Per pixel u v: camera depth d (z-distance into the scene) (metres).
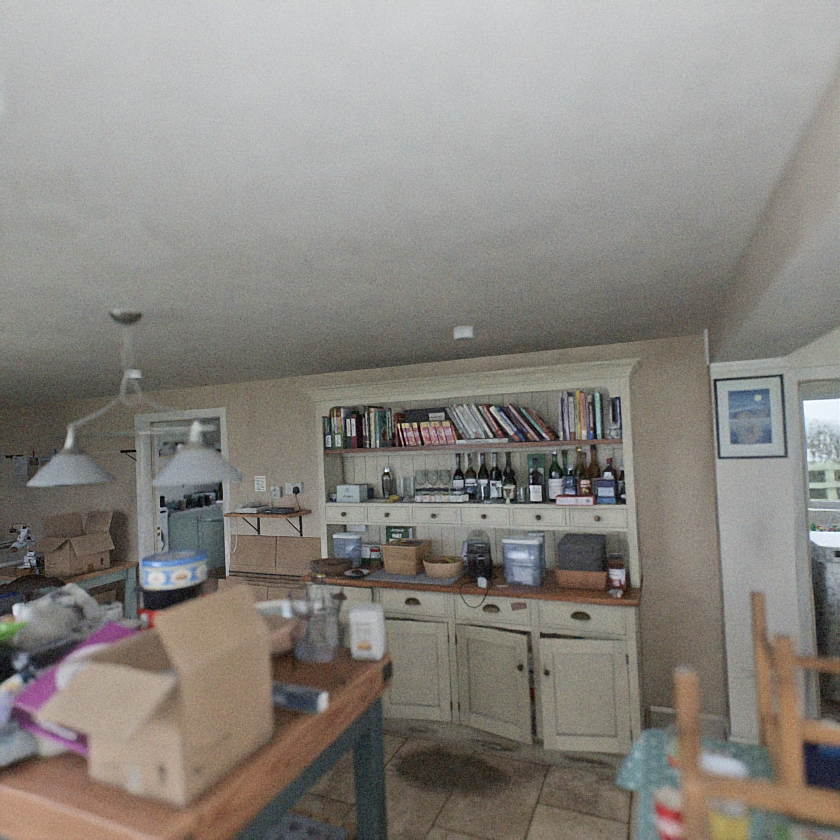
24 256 1.404
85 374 3.574
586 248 1.540
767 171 1.116
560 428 3.188
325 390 3.682
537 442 3.187
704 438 3.088
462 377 3.290
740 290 1.750
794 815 1.356
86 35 0.670
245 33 0.678
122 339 2.506
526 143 0.966
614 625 2.797
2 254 1.384
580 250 1.555
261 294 1.860
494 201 1.201
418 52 0.726
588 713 2.802
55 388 4.263
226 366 3.502
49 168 0.978
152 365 3.320
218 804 1.346
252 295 1.868
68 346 2.612
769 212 1.269
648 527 3.203
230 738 1.456
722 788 1.000
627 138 0.965
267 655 1.603
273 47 0.704
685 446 3.127
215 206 1.163
